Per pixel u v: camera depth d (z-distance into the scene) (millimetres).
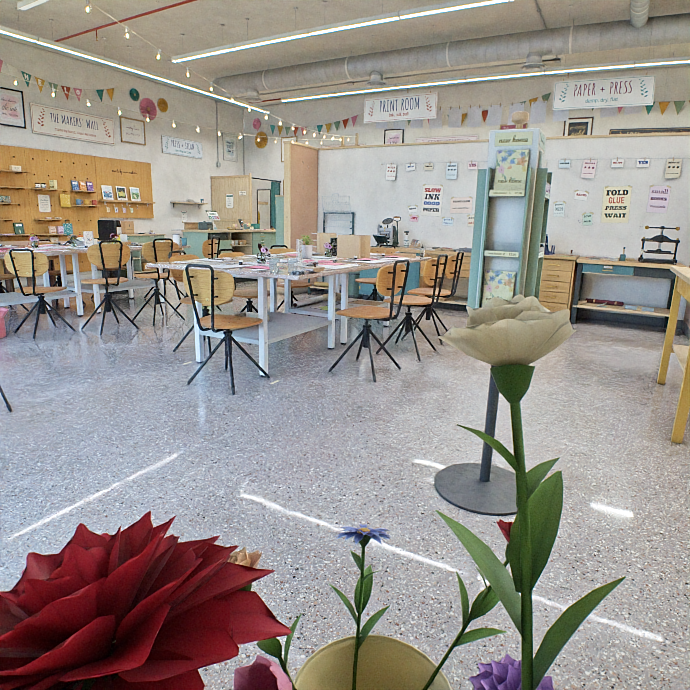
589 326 5613
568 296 5657
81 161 8194
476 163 6379
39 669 71
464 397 3182
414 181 6863
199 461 2249
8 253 4247
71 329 4813
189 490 2004
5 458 2206
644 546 1699
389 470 2216
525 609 169
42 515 1791
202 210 10857
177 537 112
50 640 79
